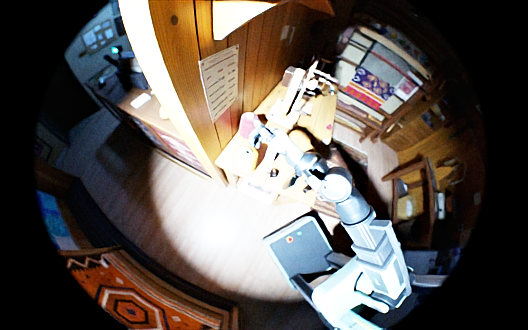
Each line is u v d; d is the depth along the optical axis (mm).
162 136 806
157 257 881
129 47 1353
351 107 1554
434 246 469
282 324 677
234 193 1298
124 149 1310
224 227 1136
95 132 1328
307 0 250
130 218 990
